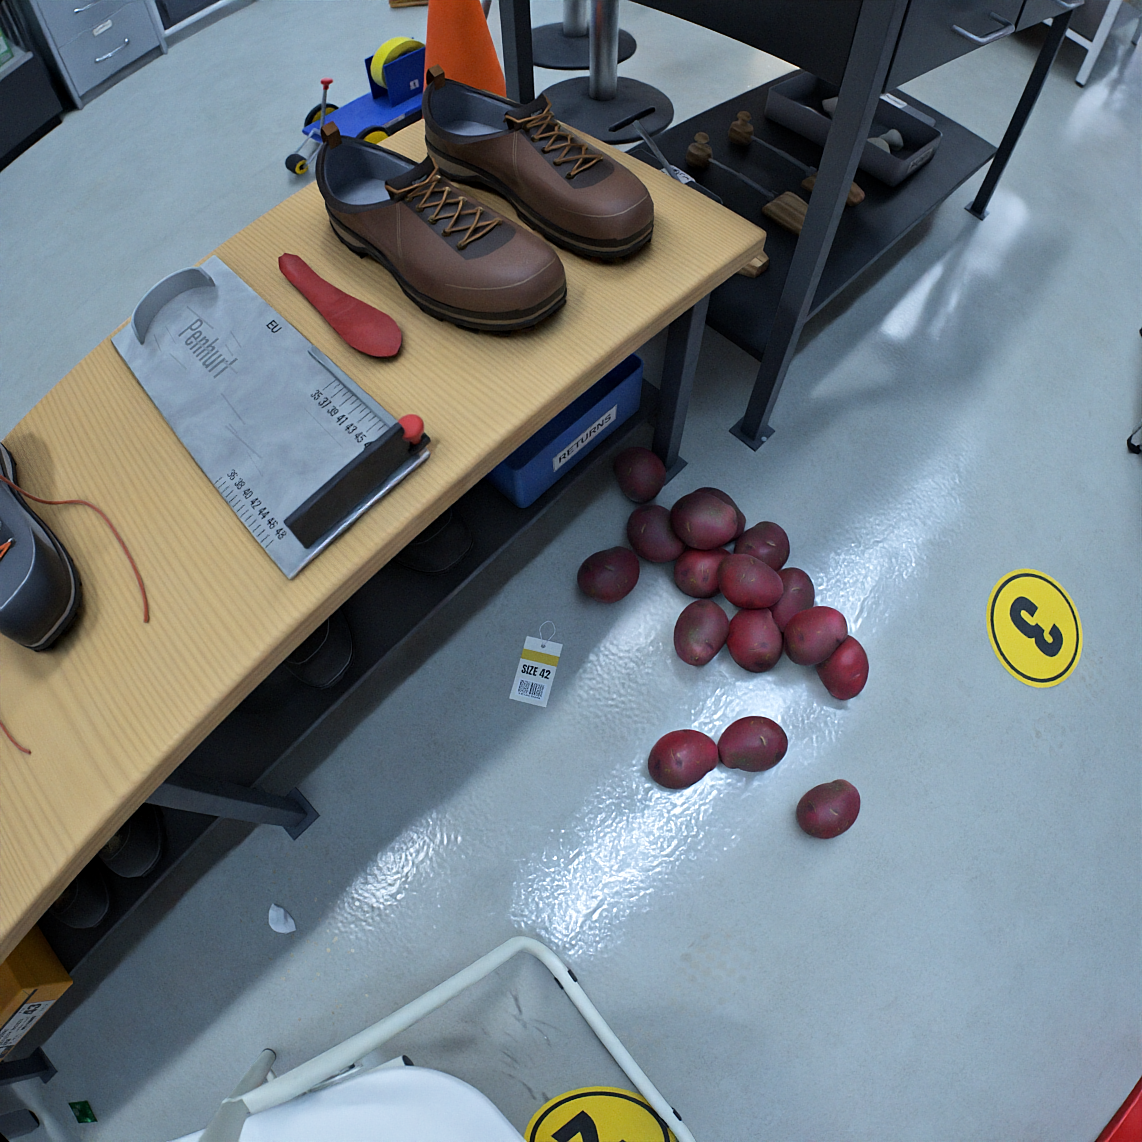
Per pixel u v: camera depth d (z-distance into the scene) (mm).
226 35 1811
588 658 983
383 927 838
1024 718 948
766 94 1231
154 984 776
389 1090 419
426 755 929
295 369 600
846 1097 742
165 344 618
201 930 817
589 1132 730
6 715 476
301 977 803
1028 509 1083
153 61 1792
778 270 1015
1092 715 946
